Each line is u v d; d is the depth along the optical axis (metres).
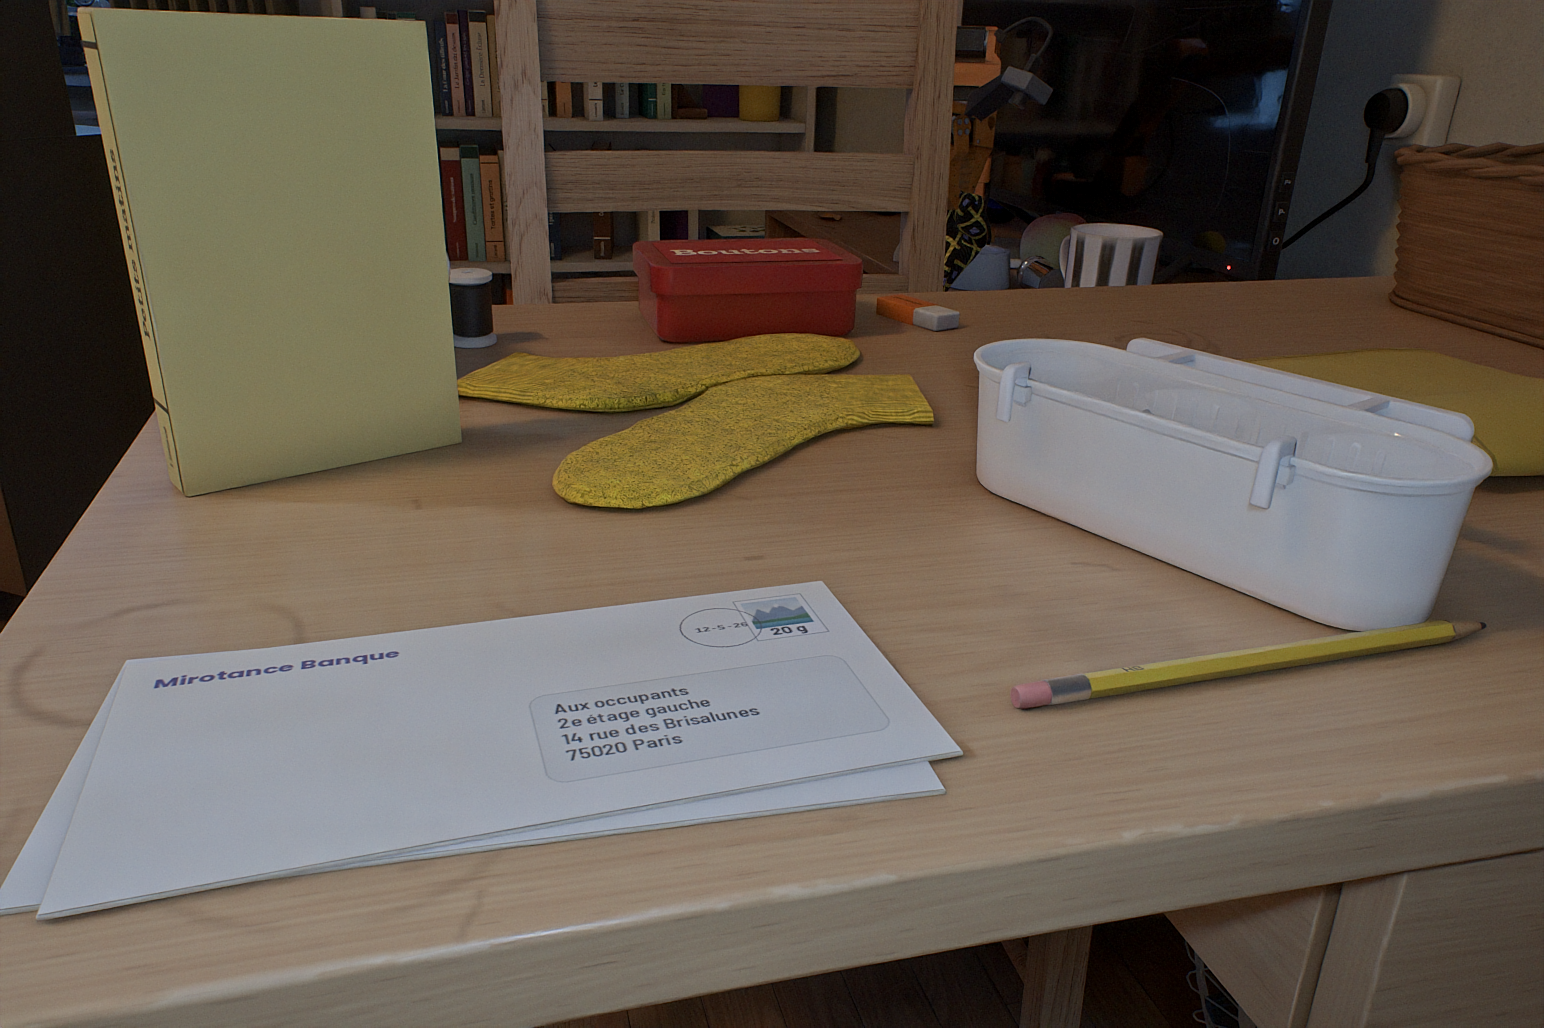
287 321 0.476
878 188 1.090
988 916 0.288
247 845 0.275
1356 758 0.326
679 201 1.066
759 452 0.521
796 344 0.698
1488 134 1.055
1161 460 0.423
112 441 1.799
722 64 1.045
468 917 0.258
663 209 1.064
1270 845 0.305
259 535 0.442
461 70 2.483
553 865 0.275
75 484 1.755
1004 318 0.812
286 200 0.461
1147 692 0.354
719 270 0.705
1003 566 0.435
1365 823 0.311
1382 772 0.320
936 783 0.306
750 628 0.379
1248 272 1.104
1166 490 0.426
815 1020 1.182
